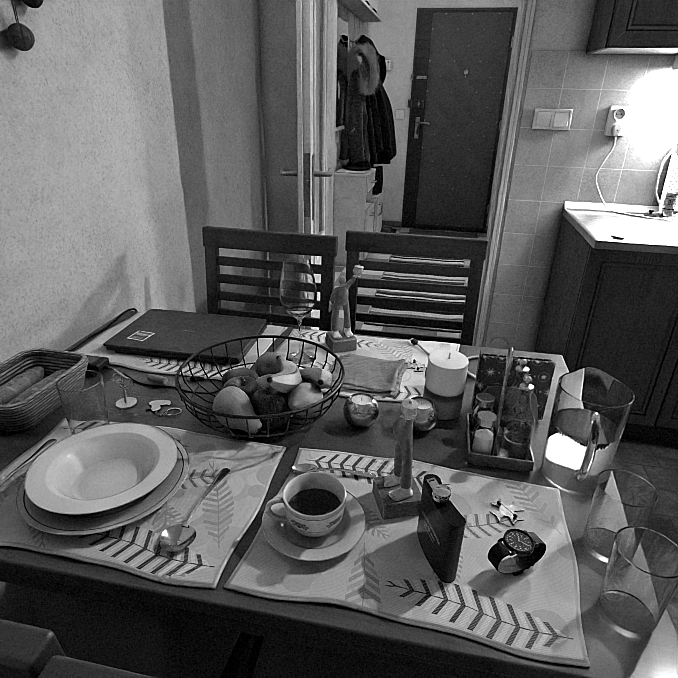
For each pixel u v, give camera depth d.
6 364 1.000
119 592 0.640
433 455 0.874
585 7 2.005
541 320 2.526
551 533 0.718
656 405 2.041
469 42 4.722
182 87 1.673
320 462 0.846
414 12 4.736
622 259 1.834
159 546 0.684
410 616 0.599
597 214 2.214
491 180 5.207
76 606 0.887
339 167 4.262
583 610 0.615
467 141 5.074
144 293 1.580
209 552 0.676
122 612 0.878
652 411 2.055
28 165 1.090
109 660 0.803
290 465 0.842
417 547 0.693
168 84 1.590
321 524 0.663
